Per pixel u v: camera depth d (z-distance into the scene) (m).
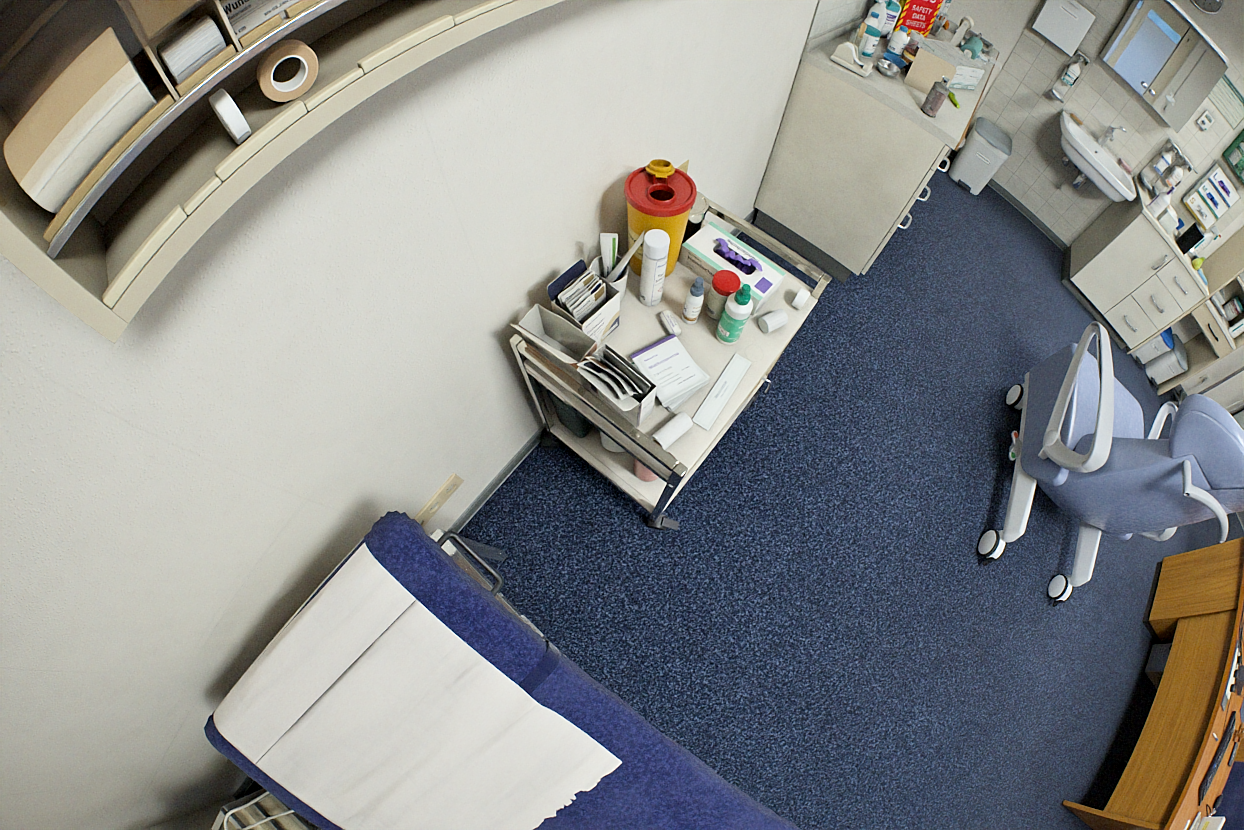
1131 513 0.956
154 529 0.418
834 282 1.904
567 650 1.371
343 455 0.763
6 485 0.163
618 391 0.800
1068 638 1.351
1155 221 1.230
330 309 0.550
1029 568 1.475
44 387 0.198
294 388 0.570
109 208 0.197
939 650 1.372
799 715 1.304
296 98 0.232
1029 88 1.601
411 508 1.125
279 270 0.438
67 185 0.103
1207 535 1.490
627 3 0.559
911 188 1.310
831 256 1.828
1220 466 0.534
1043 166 1.907
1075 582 1.290
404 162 0.496
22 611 0.184
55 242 0.105
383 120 0.425
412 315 0.711
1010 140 1.912
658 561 1.483
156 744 0.510
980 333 1.867
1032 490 1.342
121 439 0.323
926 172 1.219
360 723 0.606
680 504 1.550
